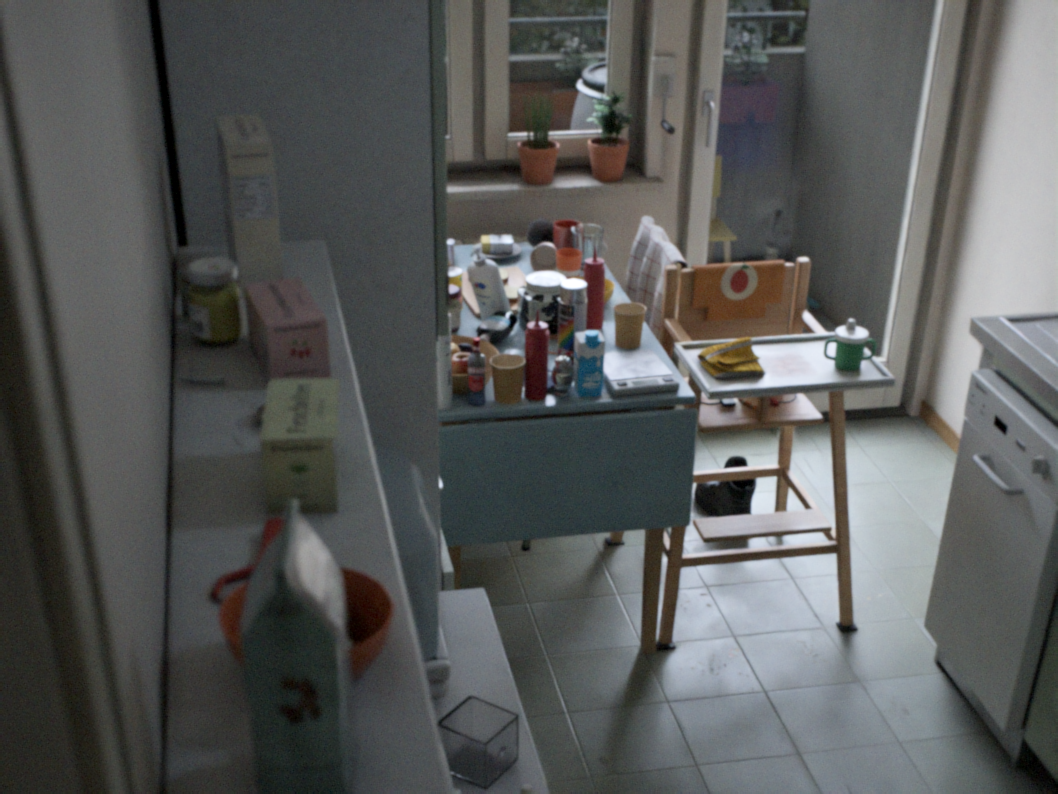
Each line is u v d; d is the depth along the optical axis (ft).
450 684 6.885
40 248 1.796
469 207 14.046
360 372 6.970
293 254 6.088
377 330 6.872
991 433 10.560
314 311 4.929
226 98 6.178
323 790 3.084
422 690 3.520
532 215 14.210
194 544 4.084
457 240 13.995
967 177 14.800
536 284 11.650
